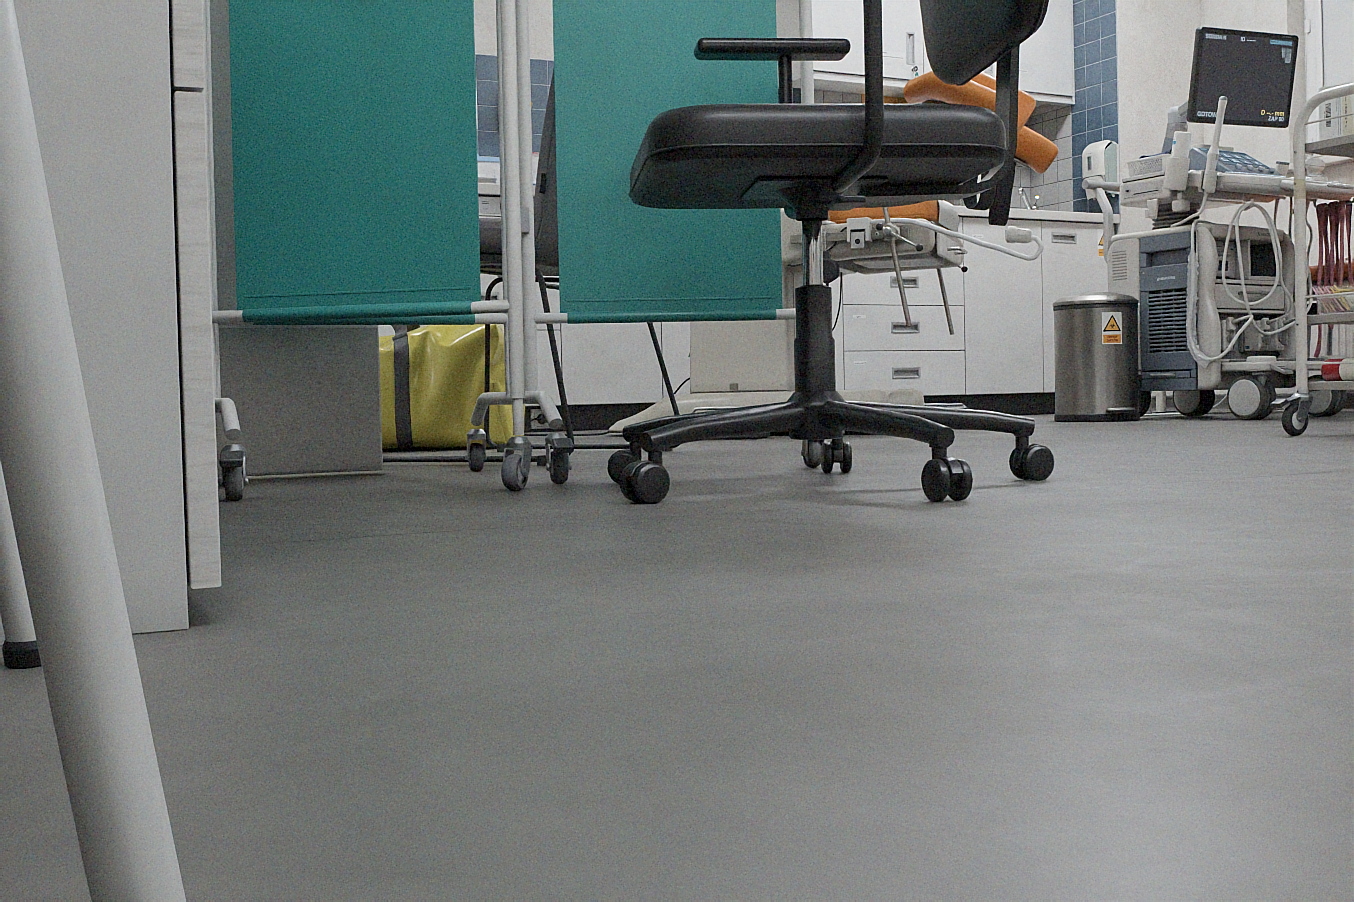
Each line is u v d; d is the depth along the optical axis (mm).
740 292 2286
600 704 589
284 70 1969
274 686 639
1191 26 6218
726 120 1602
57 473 286
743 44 2083
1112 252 4907
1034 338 5881
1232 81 4663
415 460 2689
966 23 1860
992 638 720
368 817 435
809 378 1835
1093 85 6163
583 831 417
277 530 1414
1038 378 5896
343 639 762
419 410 3412
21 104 287
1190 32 6216
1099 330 4637
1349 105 3118
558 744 523
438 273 1944
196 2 798
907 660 668
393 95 1944
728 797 449
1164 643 693
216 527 811
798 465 2407
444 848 404
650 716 565
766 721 552
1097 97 6142
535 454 3100
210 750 523
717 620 799
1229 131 6128
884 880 369
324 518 1546
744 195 1890
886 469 2230
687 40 2263
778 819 425
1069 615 785
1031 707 564
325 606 886
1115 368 4641
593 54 2248
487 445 3471
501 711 580
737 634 751
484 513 1566
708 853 395
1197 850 385
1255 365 4402
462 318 2200
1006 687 603
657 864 387
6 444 286
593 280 2261
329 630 793
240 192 1987
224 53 2300
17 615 690
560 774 481
